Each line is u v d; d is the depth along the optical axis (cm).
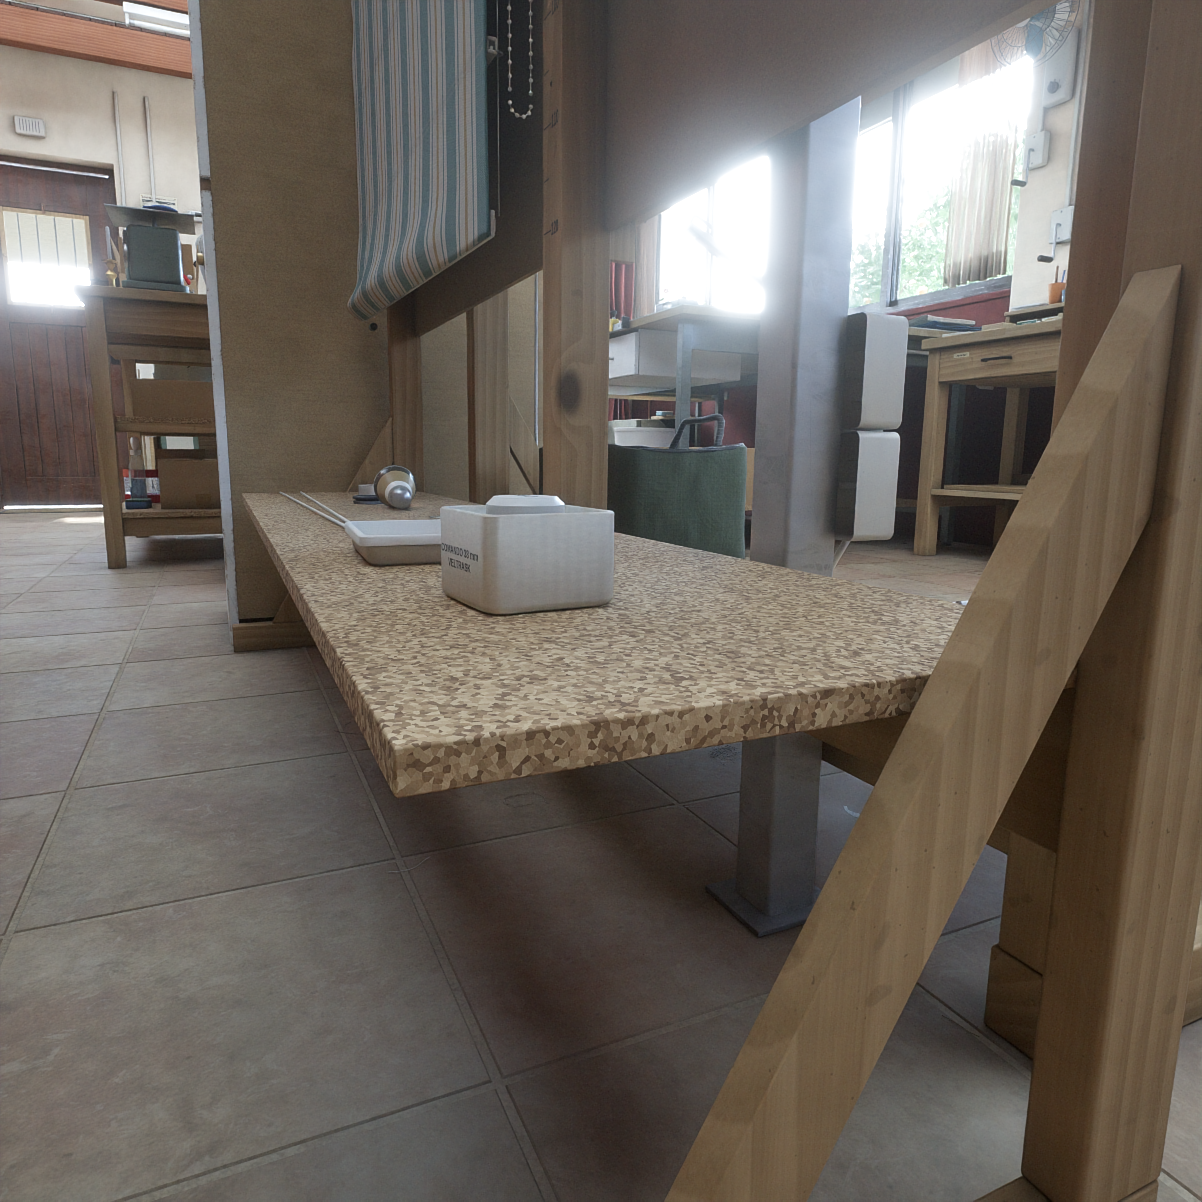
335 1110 47.7
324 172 154.6
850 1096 28.8
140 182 494.3
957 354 299.4
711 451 122.0
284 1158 44.4
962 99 351.3
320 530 82.2
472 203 87.8
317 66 151.4
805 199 58.2
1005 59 309.0
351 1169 43.8
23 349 497.3
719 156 63.2
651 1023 55.3
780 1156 27.7
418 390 161.3
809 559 63.3
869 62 48.6
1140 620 31.5
